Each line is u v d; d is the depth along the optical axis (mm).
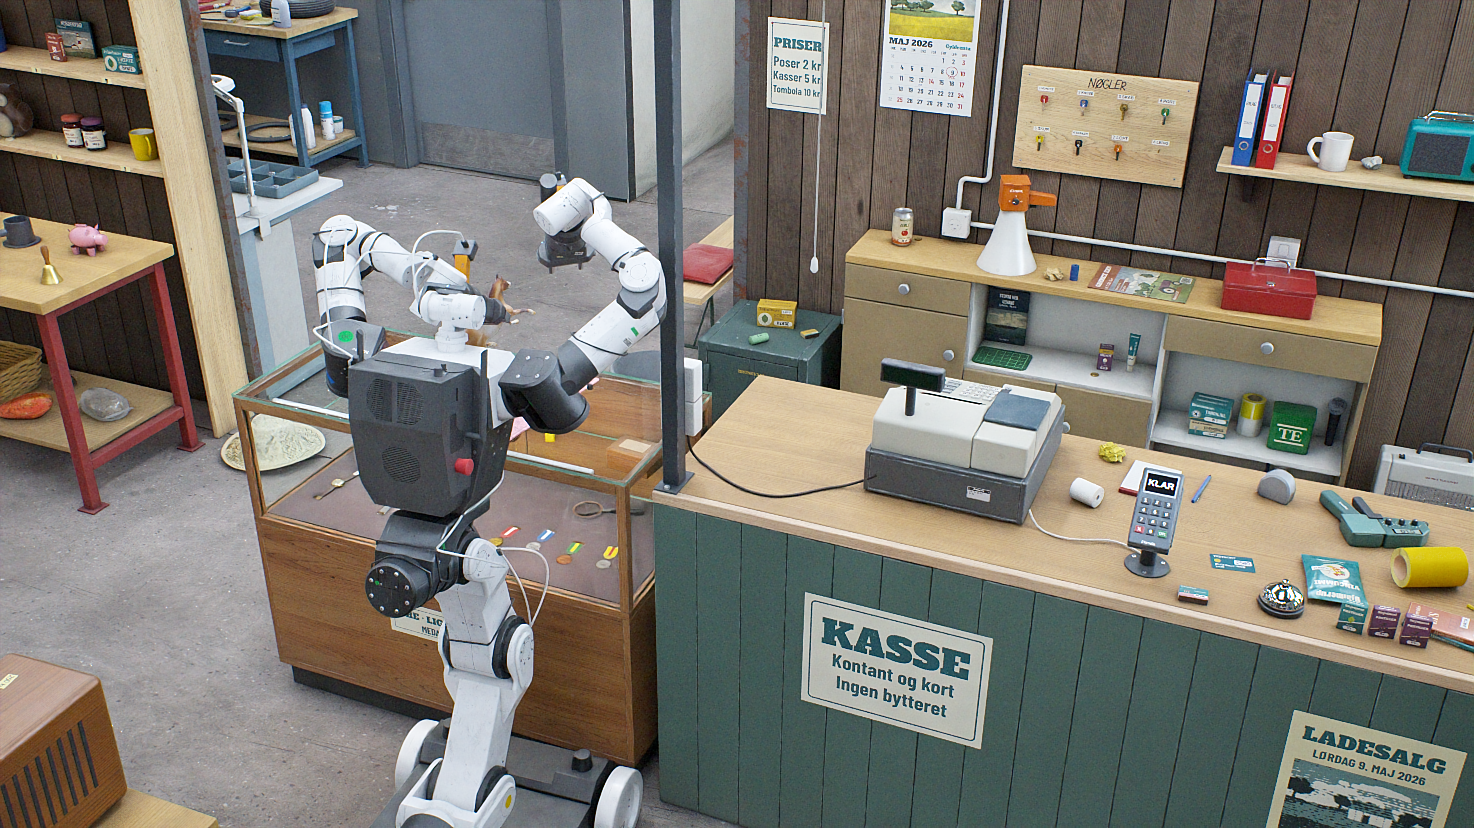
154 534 4582
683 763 3427
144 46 4492
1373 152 4013
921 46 4363
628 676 3376
